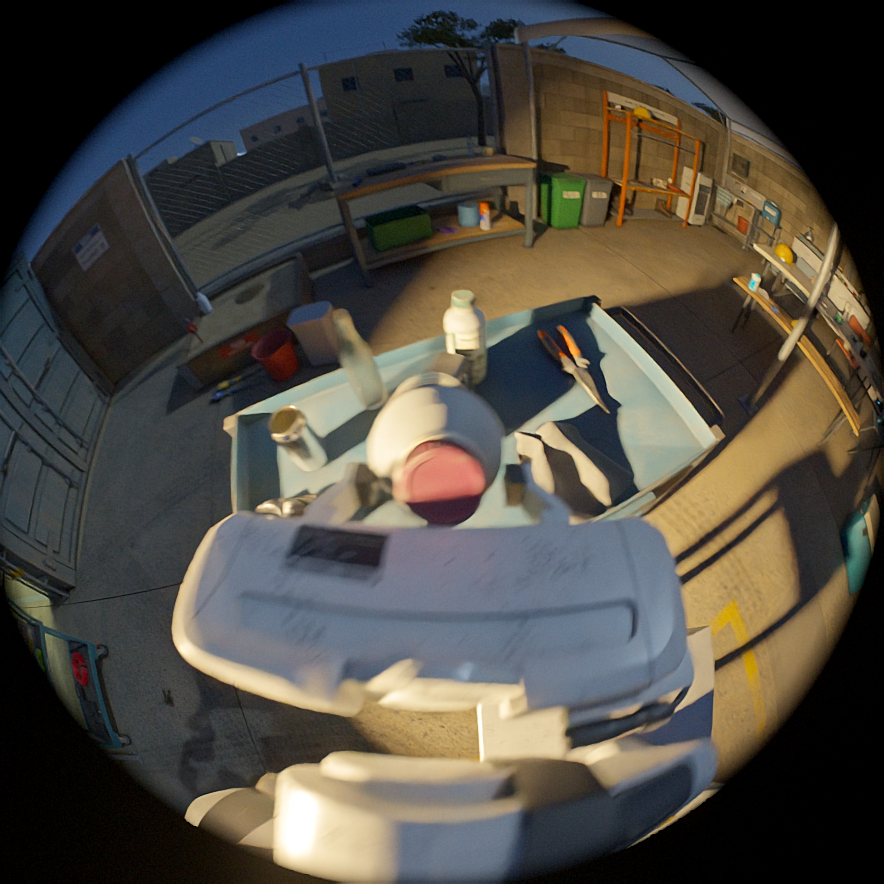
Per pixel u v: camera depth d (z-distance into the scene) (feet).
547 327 2.275
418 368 2.189
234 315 7.097
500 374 2.069
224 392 6.704
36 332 3.811
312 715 3.038
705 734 0.643
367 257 7.776
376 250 7.963
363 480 0.513
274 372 6.219
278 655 0.246
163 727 2.485
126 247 5.486
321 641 0.287
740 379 5.005
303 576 0.343
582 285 7.172
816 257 4.317
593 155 8.047
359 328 7.119
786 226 6.000
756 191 6.644
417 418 0.477
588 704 0.223
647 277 7.299
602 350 2.089
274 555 0.363
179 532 4.800
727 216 9.918
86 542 4.812
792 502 3.299
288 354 6.117
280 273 7.986
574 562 0.346
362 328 7.102
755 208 6.781
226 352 6.516
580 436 1.725
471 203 7.900
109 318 6.755
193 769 2.047
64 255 3.872
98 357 7.413
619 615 0.290
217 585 0.314
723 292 6.852
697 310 6.375
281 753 2.621
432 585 0.337
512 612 0.305
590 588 0.316
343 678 0.246
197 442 5.972
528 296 7.056
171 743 2.299
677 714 0.805
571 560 0.349
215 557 0.345
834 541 2.355
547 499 0.463
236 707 3.024
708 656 0.932
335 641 0.288
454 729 2.853
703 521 3.729
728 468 4.065
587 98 5.848
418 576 0.346
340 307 7.772
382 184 5.880
